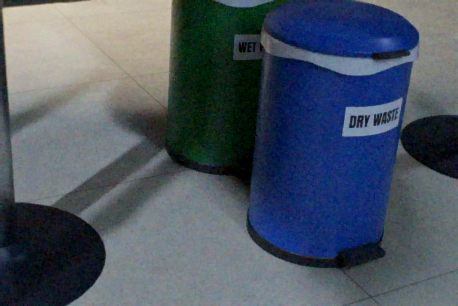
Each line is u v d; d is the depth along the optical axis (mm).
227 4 1776
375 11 1569
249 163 1950
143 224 1761
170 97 1991
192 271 1619
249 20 1805
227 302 1538
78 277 1562
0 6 1373
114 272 1599
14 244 1579
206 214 1815
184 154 1994
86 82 2439
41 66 2529
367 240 1669
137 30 2890
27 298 1492
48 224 1711
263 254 1689
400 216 1862
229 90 1877
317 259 1646
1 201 1521
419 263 1697
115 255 1651
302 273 1638
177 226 1763
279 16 1545
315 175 1565
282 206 1626
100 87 2413
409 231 1807
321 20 1506
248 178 1975
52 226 1705
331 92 1484
